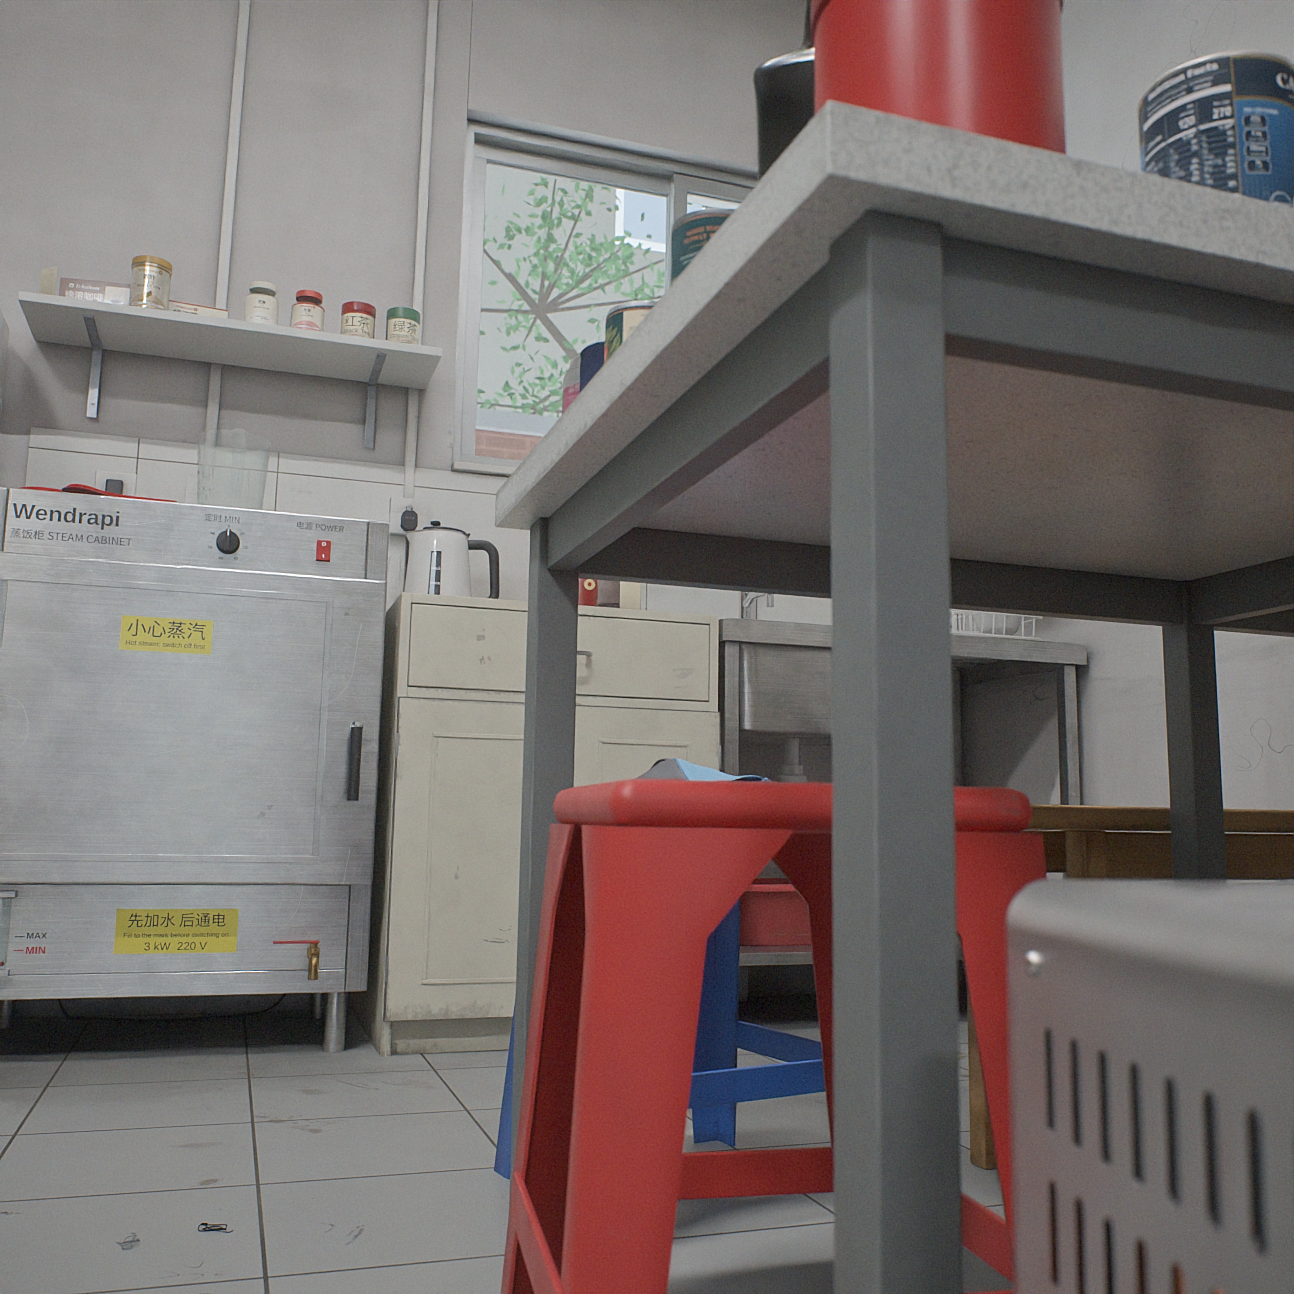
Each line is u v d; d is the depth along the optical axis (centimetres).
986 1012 71.8
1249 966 27.9
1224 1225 28.4
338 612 221.8
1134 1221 32.5
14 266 266.9
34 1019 245.7
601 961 67.8
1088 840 138.2
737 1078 128.8
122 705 207.8
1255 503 104.6
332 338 263.3
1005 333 58.2
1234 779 236.6
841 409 56.6
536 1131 93.2
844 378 56.5
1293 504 104.7
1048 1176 37.7
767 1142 162.4
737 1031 160.1
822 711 258.7
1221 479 97.6
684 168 330.7
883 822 51.4
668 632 243.8
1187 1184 30.0
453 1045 221.3
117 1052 214.2
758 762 308.4
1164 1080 31.2
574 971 94.6
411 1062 211.1
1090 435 87.3
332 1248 119.5
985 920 73.0
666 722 239.1
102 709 206.7
